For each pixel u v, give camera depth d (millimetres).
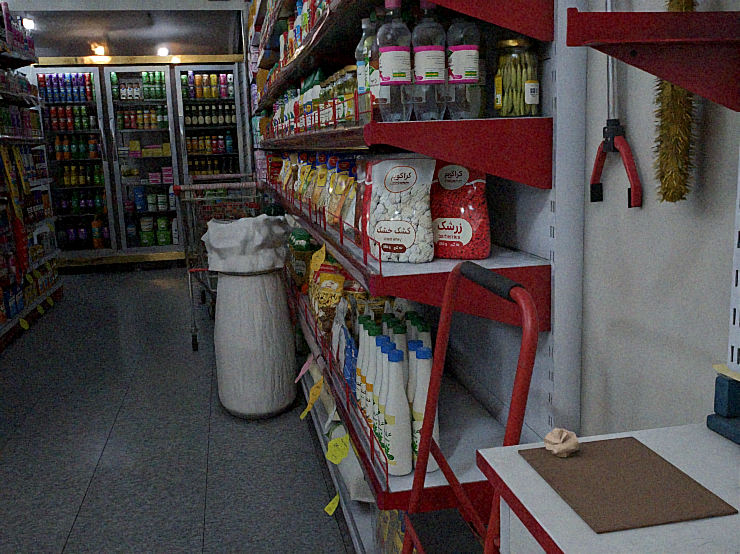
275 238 3031
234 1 7540
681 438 864
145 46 6895
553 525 682
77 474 2658
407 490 1480
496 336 1792
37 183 5390
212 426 3068
